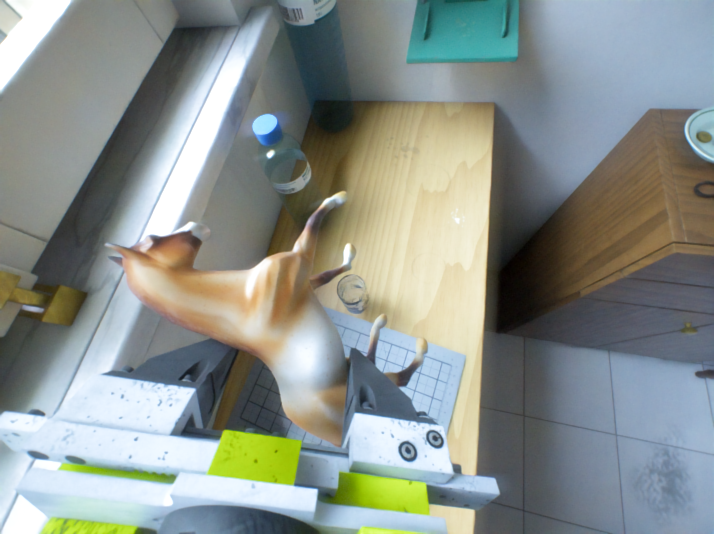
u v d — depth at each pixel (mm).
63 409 108
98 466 101
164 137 323
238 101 342
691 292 529
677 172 465
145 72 320
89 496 89
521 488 1007
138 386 120
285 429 413
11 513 208
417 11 414
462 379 405
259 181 471
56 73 246
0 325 225
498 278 1264
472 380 403
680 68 461
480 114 561
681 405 1024
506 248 1085
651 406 1035
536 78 515
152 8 318
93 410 109
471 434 381
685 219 438
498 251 1118
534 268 905
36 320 262
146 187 300
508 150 670
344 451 130
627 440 1011
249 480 92
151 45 323
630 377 1074
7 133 222
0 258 228
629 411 1039
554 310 757
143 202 293
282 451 101
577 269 669
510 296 1085
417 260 476
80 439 100
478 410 390
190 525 85
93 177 316
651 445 997
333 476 106
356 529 96
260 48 370
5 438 112
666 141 487
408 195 521
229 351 162
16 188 231
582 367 1107
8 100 220
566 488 990
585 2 409
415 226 498
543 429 1057
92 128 277
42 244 252
